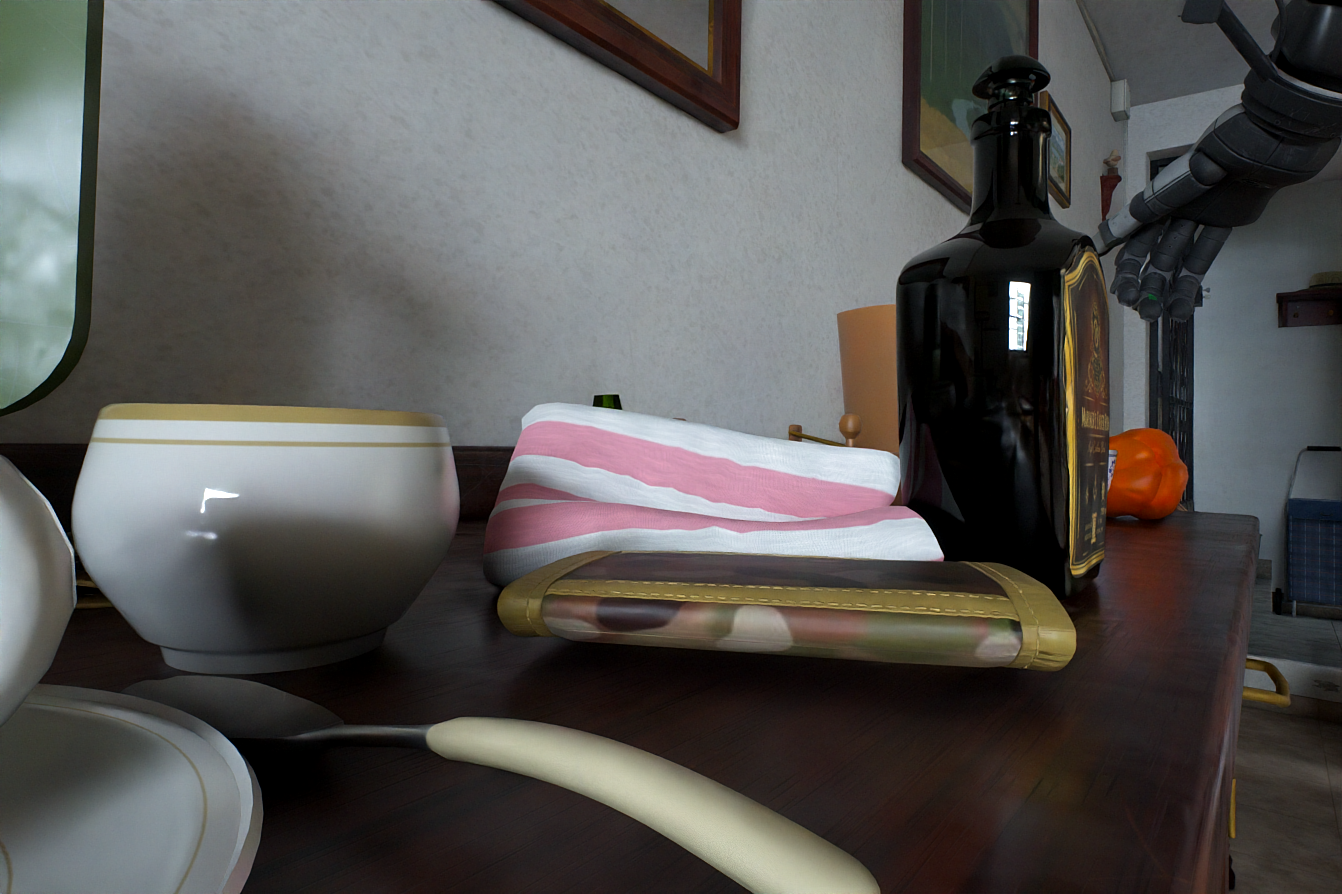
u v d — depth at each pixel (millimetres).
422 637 220
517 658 202
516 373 597
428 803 122
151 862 74
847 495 323
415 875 102
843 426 615
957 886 102
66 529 347
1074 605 284
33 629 65
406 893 98
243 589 170
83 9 227
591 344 663
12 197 222
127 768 95
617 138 689
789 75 935
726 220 827
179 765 92
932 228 1331
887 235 1175
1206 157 495
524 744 109
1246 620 300
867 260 1116
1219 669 206
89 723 106
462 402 557
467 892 98
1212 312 4697
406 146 520
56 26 225
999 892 101
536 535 267
